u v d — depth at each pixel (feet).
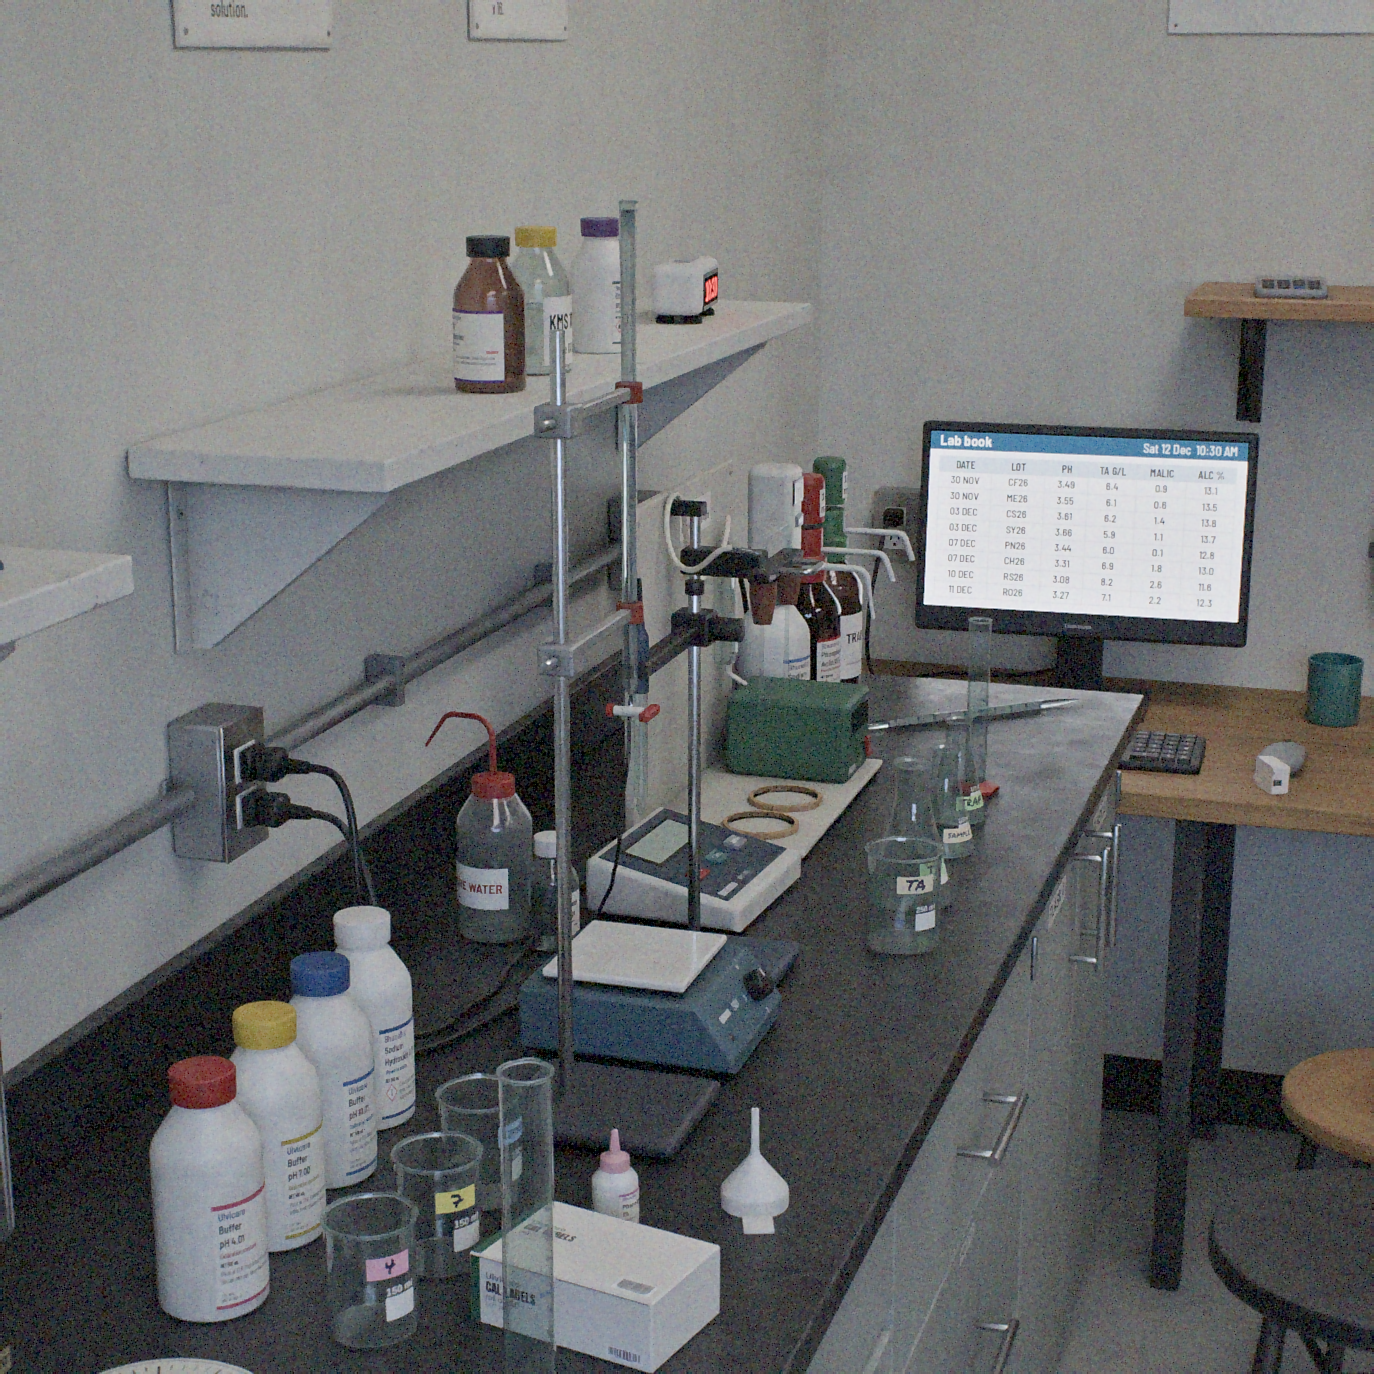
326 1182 5.875
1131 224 12.160
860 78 12.396
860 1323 6.247
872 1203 5.823
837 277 12.680
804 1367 5.230
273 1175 5.525
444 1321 5.278
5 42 5.536
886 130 12.419
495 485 8.592
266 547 6.401
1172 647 12.611
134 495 6.235
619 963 6.678
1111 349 12.339
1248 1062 13.027
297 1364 5.104
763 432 11.881
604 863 7.685
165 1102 6.376
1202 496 11.781
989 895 7.952
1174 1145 11.194
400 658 7.624
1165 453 11.796
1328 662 11.933
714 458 11.123
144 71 6.121
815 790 8.871
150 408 6.277
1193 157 11.991
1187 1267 11.603
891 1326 6.673
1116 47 11.977
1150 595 11.910
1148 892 12.969
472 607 8.475
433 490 8.070
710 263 9.110
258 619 6.944
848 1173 5.977
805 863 8.264
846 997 7.092
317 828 7.422
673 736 8.774
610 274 7.993
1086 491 11.917
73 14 5.793
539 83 8.696
